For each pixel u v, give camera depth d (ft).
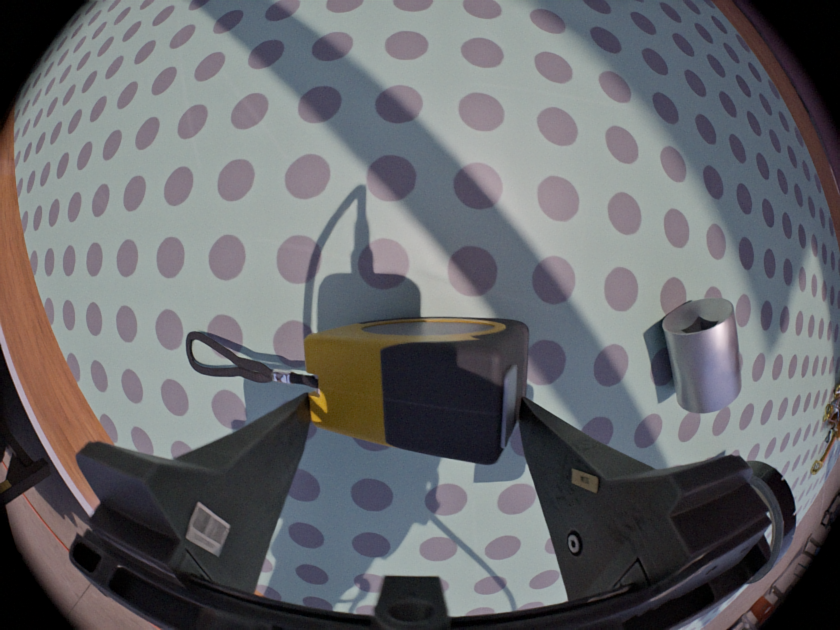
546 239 0.523
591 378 0.554
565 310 0.538
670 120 0.490
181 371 0.546
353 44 0.474
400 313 0.536
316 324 0.537
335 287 0.530
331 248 0.523
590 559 0.217
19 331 0.537
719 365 0.406
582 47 0.472
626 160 0.504
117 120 0.471
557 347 0.546
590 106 0.491
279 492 0.307
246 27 0.457
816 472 0.620
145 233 0.511
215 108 0.483
